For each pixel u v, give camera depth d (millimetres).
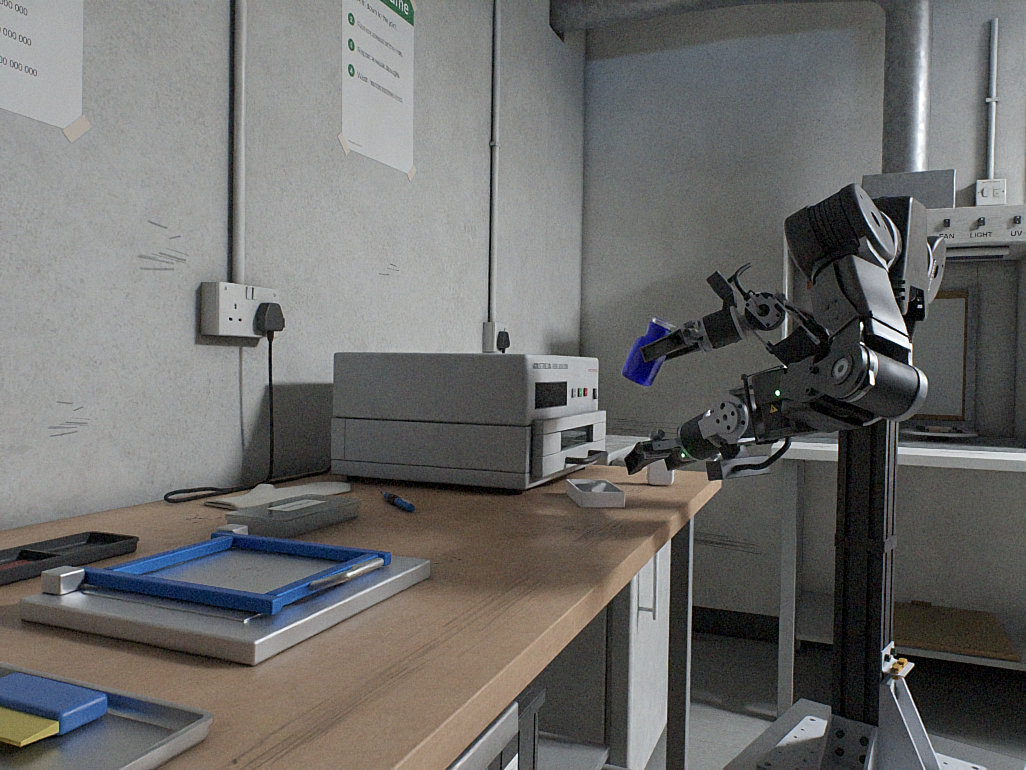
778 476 2905
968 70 2656
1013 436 2506
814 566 2862
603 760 1601
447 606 693
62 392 1053
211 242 1297
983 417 2540
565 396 1452
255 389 1405
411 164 1897
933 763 1030
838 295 838
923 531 2726
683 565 1586
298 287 1510
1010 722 2283
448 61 2064
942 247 1137
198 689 509
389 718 472
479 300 2279
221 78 1310
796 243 910
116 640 596
